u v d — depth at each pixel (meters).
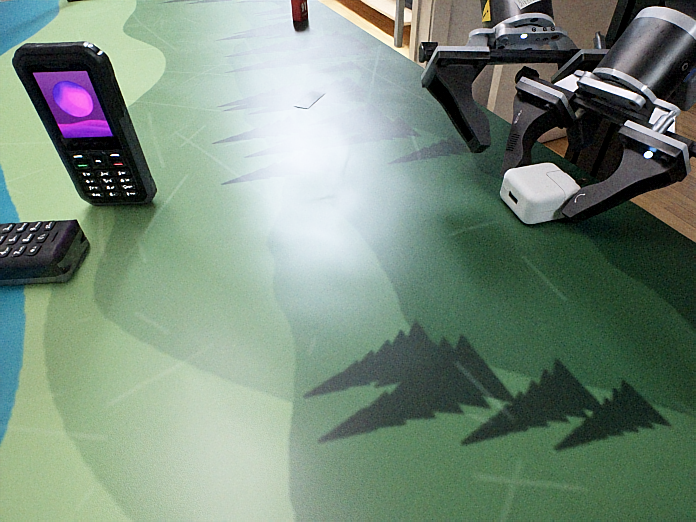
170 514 0.216
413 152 0.450
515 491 0.220
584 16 1.609
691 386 0.259
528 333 0.288
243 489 0.224
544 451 0.234
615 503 0.216
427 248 0.348
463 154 0.446
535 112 0.380
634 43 0.329
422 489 0.222
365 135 0.477
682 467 0.227
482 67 0.372
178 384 0.267
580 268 0.329
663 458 0.230
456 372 0.269
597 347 0.279
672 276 0.321
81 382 0.269
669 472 0.225
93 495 0.223
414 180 0.415
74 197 0.407
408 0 2.969
